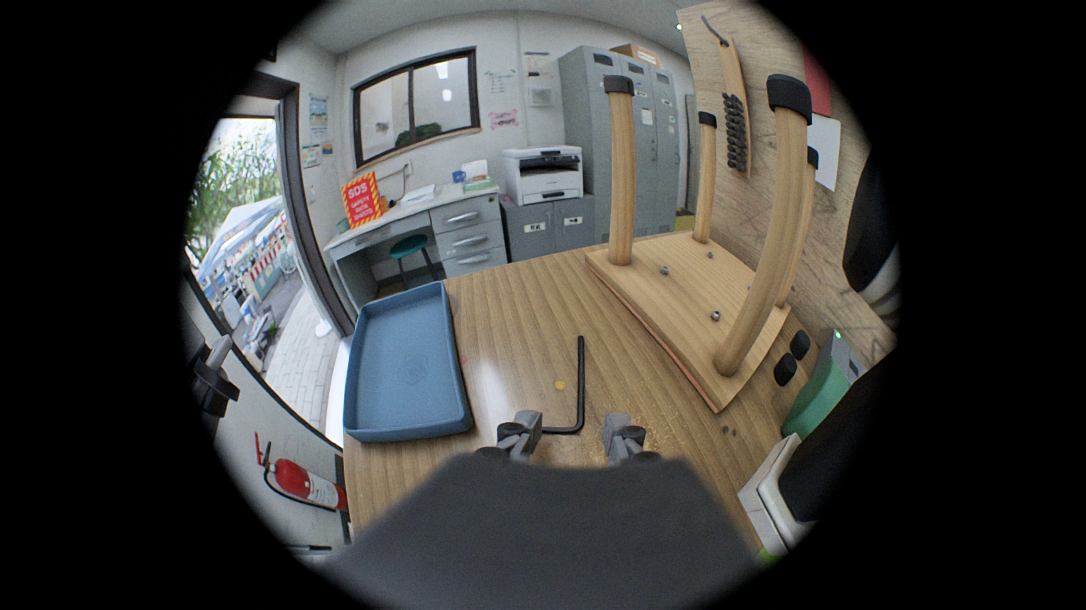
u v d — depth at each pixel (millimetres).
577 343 194
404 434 114
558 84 1352
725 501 54
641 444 81
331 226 1150
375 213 1133
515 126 1515
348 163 1152
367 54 537
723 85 139
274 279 2649
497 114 1412
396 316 228
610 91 146
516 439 84
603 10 627
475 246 1387
